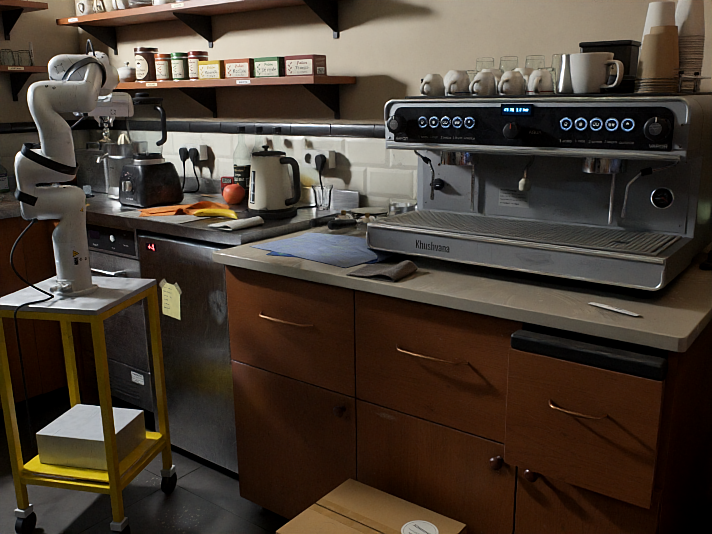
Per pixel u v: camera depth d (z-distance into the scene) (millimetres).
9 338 2754
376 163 2482
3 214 2639
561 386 1348
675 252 1428
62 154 1908
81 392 3018
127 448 2153
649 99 1405
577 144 1515
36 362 2859
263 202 2326
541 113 1549
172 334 2438
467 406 1582
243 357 2028
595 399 1311
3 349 1987
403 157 2406
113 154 2800
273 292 1894
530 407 1399
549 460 1397
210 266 2236
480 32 2142
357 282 1666
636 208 1621
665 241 1516
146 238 2415
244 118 2836
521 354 1387
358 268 1761
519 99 1571
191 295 2327
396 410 1721
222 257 1948
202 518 2201
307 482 1969
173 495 2331
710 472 1873
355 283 1671
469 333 1539
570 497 1470
